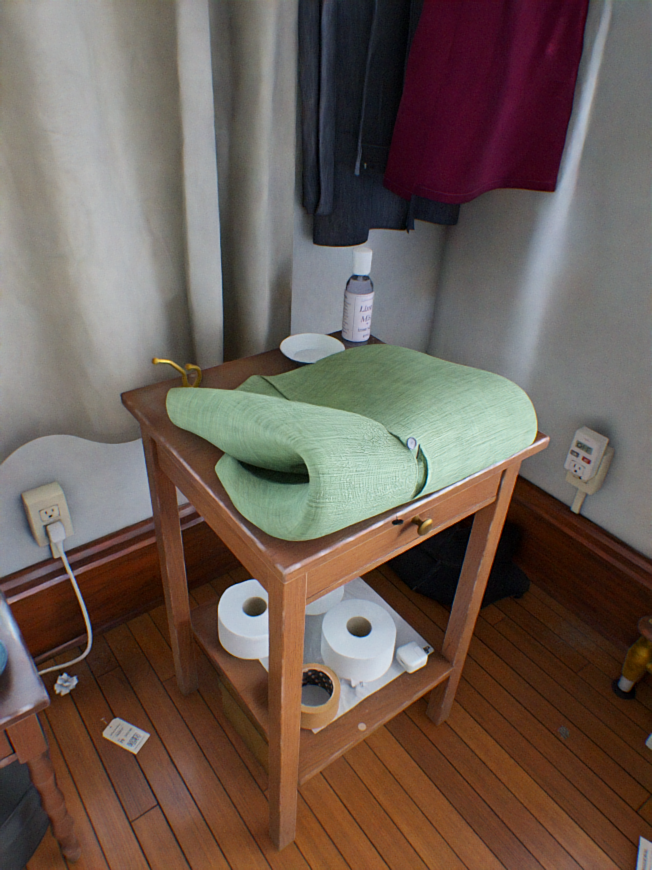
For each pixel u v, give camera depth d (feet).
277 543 2.369
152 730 4.338
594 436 4.496
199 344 3.645
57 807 3.284
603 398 4.572
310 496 2.156
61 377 3.341
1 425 3.286
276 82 3.238
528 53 3.613
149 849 3.747
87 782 4.041
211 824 3.871
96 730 4.322
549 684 4.782
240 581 5.468
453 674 4.127
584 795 4.126
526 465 5.359
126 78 2.945
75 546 4.496
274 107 3.291
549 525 5.282
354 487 2.175
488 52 3.282
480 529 3.425
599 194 4.127
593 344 4.499
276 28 2.959
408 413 2.503
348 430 2.306
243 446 2.503
